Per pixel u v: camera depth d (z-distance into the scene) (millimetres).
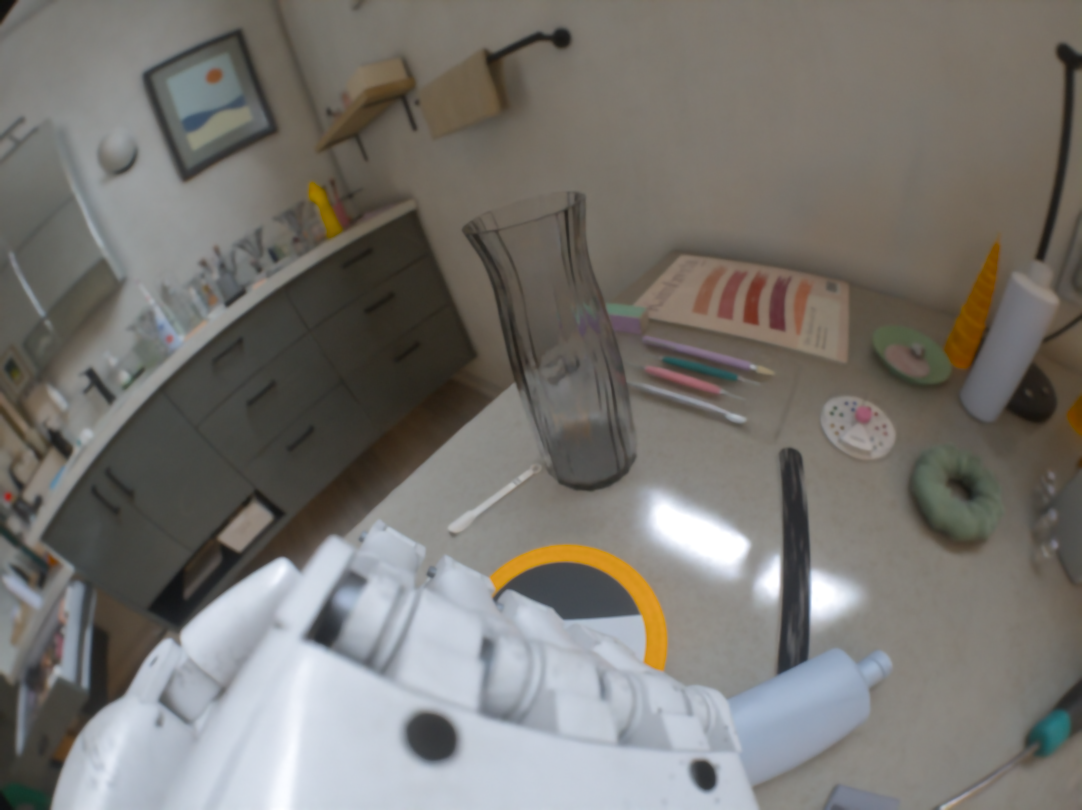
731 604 191
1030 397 169
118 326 691
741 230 478
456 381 1792
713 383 332
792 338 342
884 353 293
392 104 732
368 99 592
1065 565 82
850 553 185
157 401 601
